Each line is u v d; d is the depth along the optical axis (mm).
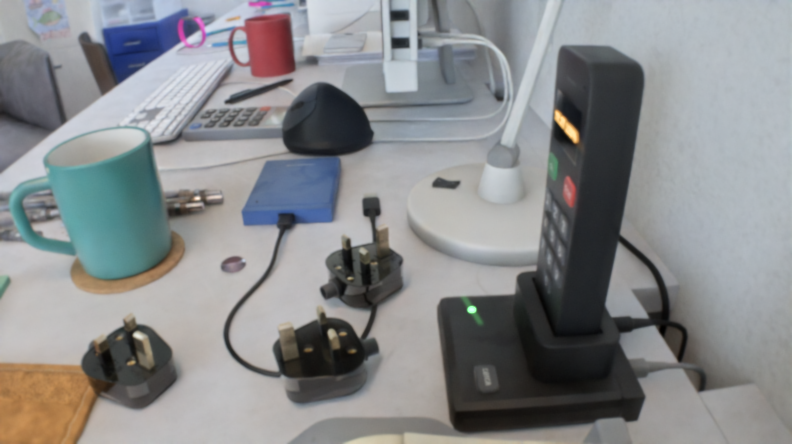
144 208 380
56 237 460
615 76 204
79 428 267
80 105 2368
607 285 252
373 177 543
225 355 325
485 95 777
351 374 283
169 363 296
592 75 204
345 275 357
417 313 356
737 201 298
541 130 646
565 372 267
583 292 254
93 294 382
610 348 260
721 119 308
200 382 305
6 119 1830
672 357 307
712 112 317
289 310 363
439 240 412
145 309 366
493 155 431
